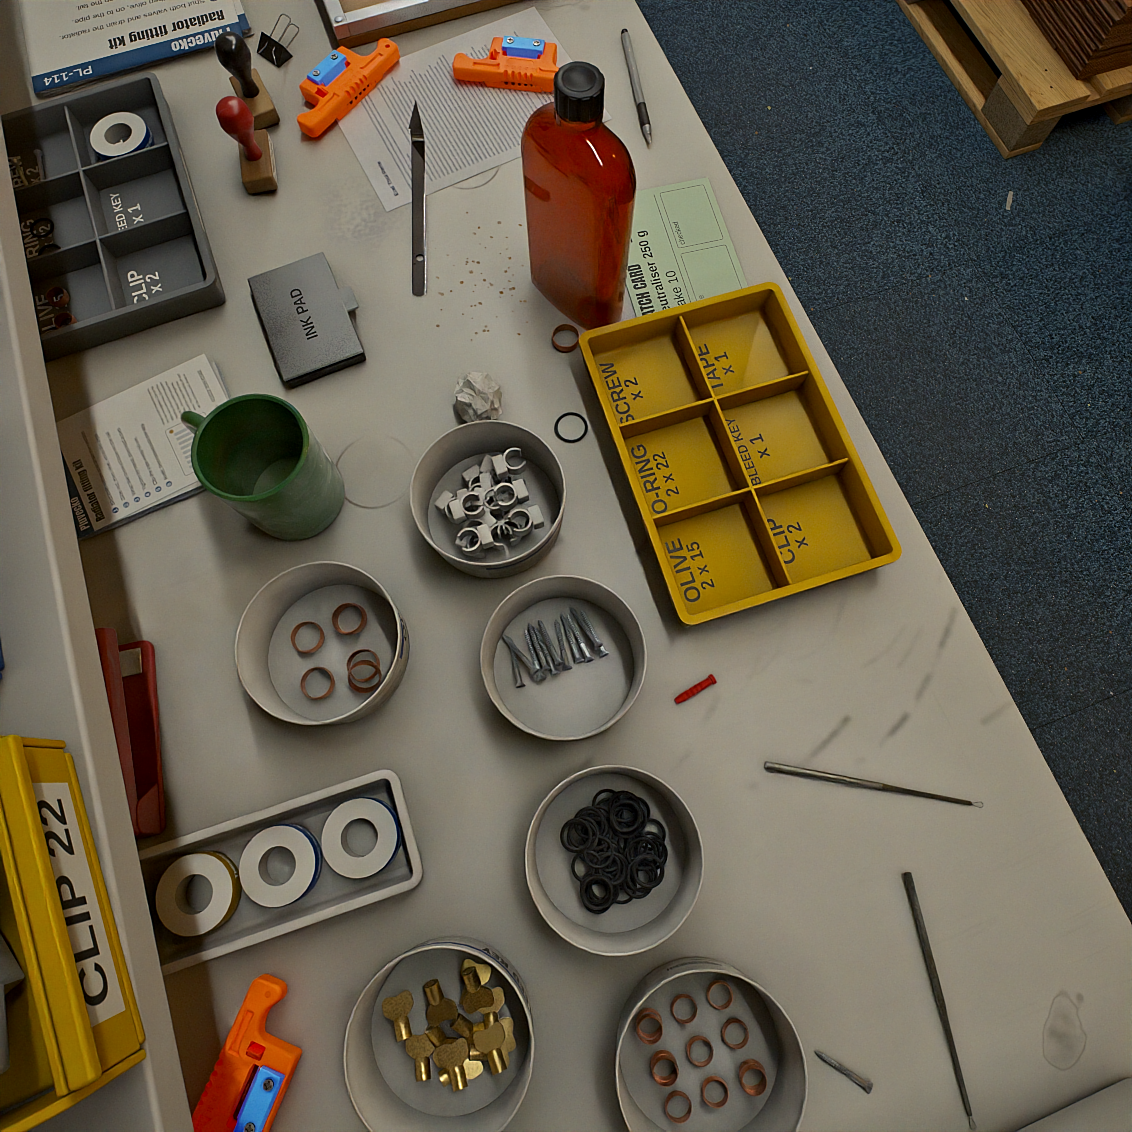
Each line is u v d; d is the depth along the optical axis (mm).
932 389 1632
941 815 527
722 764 537
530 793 532
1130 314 1687
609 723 504
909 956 501
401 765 537
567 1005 493
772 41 1925
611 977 497
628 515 592
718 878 515
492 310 646
